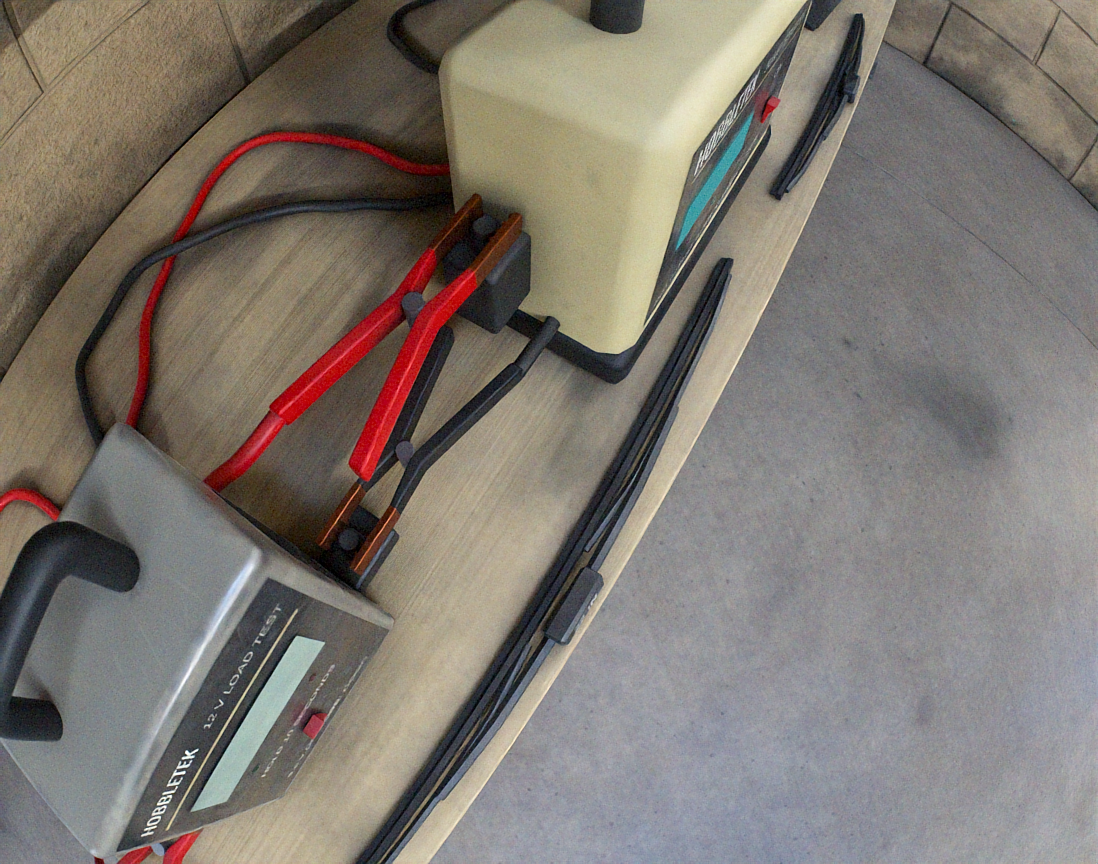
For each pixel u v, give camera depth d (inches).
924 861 20.42
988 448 27.19
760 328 28.89
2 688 4.88
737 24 11.05
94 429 16.97
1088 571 24.93
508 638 15.83
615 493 16.83
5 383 17.91
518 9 10.87
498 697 14.94
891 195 32.36
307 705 11.92
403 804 14.10
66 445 17.18
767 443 27.06
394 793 14.40
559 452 17.43
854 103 22.91
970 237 31.80
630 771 22.61
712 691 23.67
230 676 7.89
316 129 21.41
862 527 25.87
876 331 29.11
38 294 18.85
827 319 29.20
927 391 28.13
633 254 12.91
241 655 7.95
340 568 15.13
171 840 12.14
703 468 26.65
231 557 7.33
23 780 20.17
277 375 18.04
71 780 6.09
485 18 10.98
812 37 24.57
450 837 21.57
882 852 20.85
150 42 16.94
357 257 19.39
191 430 17.44
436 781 14.37
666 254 13.89
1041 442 27.42
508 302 15.12
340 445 17.38
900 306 29.70
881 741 22.72
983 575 25.08
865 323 29.23
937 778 21.91
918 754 22.39
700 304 18.77
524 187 12.71
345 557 15.22
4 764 20.24
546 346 17.94
